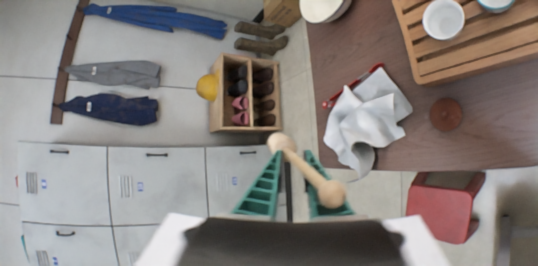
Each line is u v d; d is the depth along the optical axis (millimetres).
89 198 778
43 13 1002
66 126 1062
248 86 1571
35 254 512
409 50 292
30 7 927
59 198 684
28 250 494
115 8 1314
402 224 55
